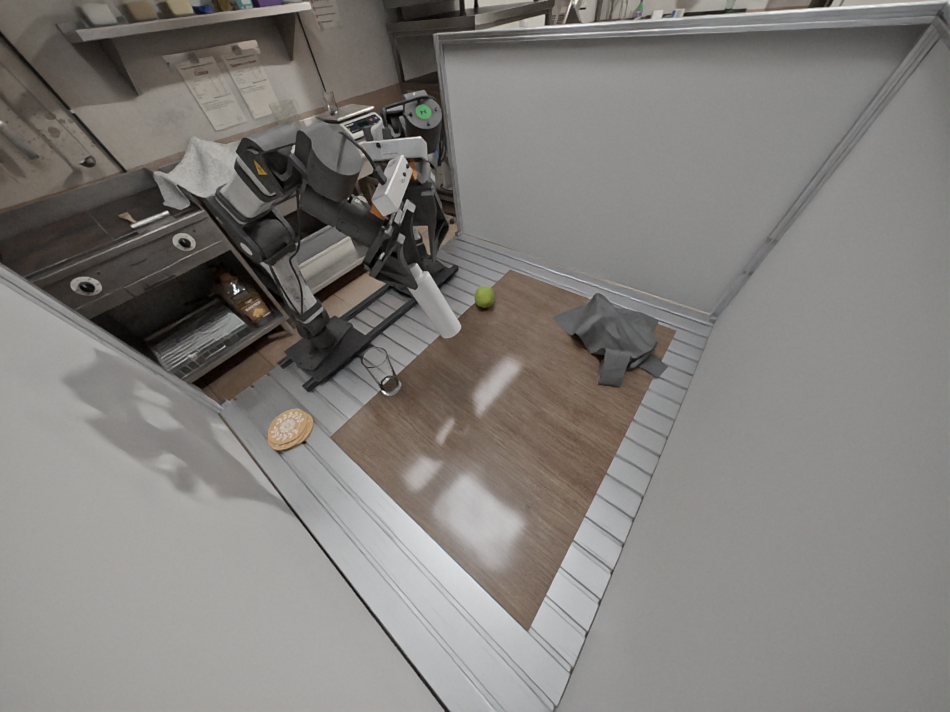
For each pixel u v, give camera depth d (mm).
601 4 4109
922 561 132
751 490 276
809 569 180
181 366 1609
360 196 2543
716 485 343
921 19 422
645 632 318
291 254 633
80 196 1473
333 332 931
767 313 487
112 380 488
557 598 512
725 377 515
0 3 1172
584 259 1027
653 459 641
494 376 812
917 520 142
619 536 560
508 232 1155
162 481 367
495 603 515
